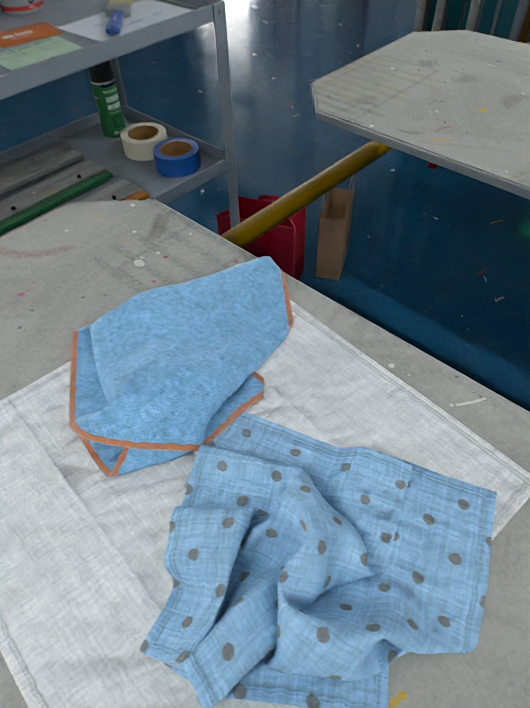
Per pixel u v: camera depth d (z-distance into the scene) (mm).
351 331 524
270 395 473
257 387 474
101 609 359
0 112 2845
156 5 1206
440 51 990
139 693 327
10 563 381
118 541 390
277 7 3871
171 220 656
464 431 444
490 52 980
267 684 327
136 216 664
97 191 1337
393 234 2051
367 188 2268
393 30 3501
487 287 1840
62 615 357
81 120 1543
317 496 371
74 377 489
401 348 508
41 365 506
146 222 655
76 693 327
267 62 3201
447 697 322
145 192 1298
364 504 394
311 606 346
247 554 378
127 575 373
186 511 384
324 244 1790
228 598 360
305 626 309
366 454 417
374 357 501
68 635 349
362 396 471
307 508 351
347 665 308
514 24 2274
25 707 324
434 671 331
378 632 310
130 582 370
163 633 346
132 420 424
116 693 327
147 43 1055
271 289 554
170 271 592
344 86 899
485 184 2265
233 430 449
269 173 2368
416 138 775
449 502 402
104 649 343
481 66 940
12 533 396
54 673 335
